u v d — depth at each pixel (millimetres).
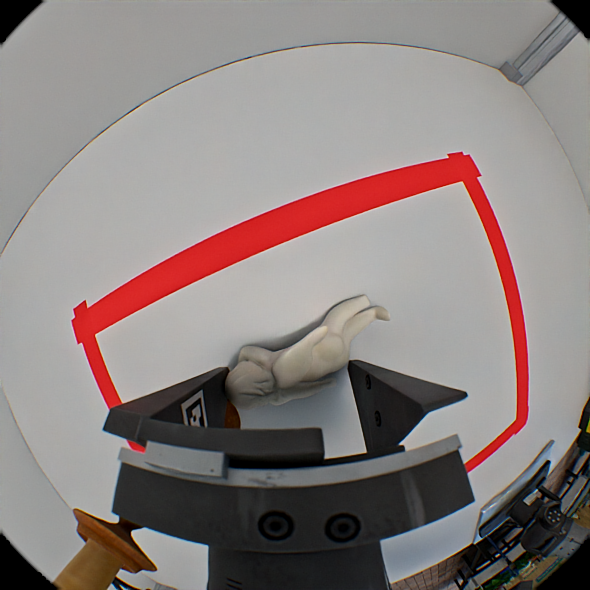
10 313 156
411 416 62
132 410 56
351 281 164
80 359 158
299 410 160
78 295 160
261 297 163
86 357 158
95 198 164
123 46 80
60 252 161
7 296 157
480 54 159
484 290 165
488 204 168
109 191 164
